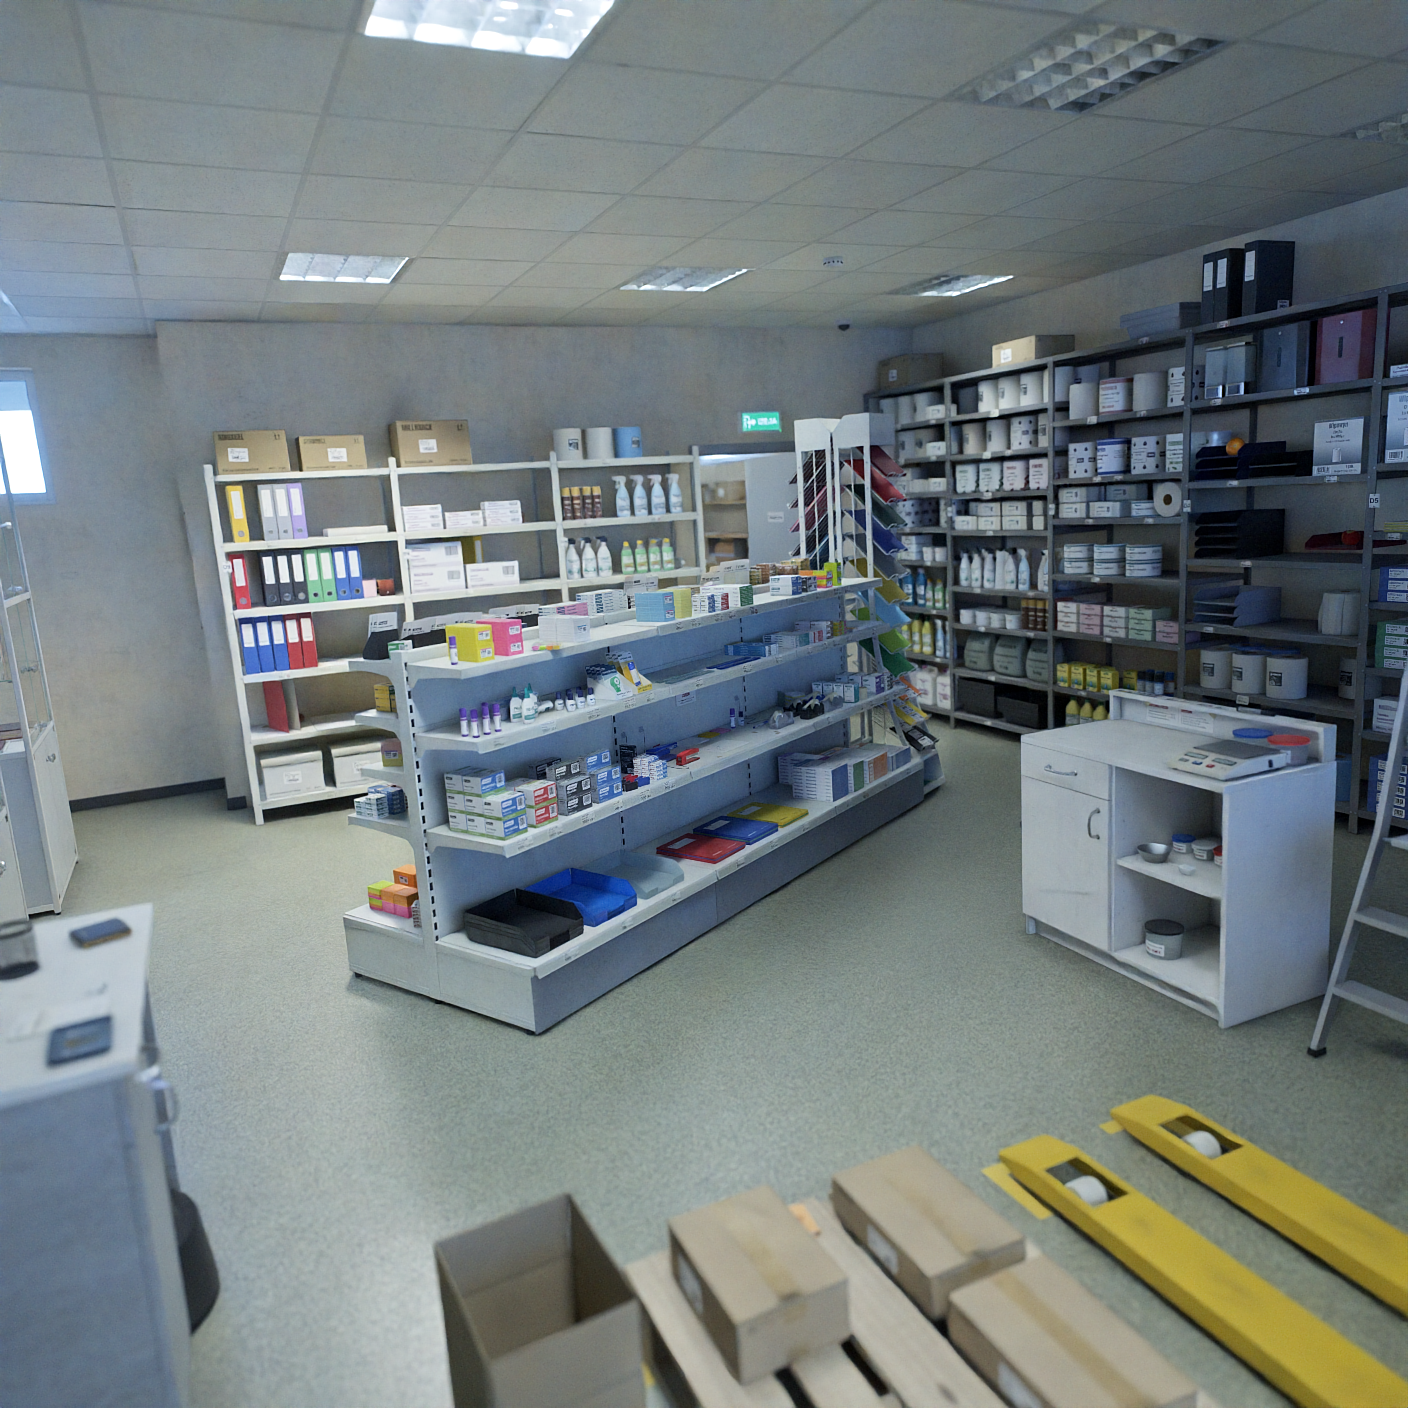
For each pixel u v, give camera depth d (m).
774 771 5.710
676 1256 2.266
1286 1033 3.414
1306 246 5.518
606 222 4.687
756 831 4.824
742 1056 3.464
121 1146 1.877
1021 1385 1.908
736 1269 2.133
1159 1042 3.401
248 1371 2.327
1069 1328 1.986
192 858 5.911
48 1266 1.857
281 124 3.325
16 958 2.344
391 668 3.785
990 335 7.673
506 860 4.173
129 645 7.066
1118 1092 3.143
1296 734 3.602
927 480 7.869
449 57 2.907
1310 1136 2.896
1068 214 5.102
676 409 7.729
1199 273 6.090
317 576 6.428
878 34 2.933
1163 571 6.468
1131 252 6.107
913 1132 3.007
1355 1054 3.276
